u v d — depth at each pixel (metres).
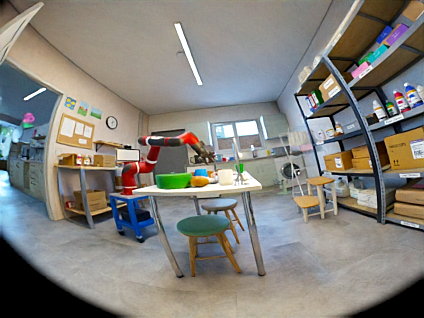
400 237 0.289
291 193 2.209
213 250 0.711
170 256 0.430
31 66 0.678
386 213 0.563
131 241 0.713
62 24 0.715
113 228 0.892
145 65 1.960
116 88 2.366
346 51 1.065
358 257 0.310
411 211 0.375
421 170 0.407
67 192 0.994
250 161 2.903
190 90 2.981
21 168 1.014
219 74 2.558
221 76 2.630
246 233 0.991
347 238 0.548
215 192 0.564
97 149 1.845
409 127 0.742
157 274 0.345
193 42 1.701
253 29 1.585
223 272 0.429
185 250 0.695
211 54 2.002
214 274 0.407
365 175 0.847
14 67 0.456
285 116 3.648
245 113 3.973
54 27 0.681
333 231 0.708
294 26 1.536
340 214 0.964
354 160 1.120
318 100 1.620
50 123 1.067
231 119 3.902
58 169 0.977
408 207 0.414
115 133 2.414
